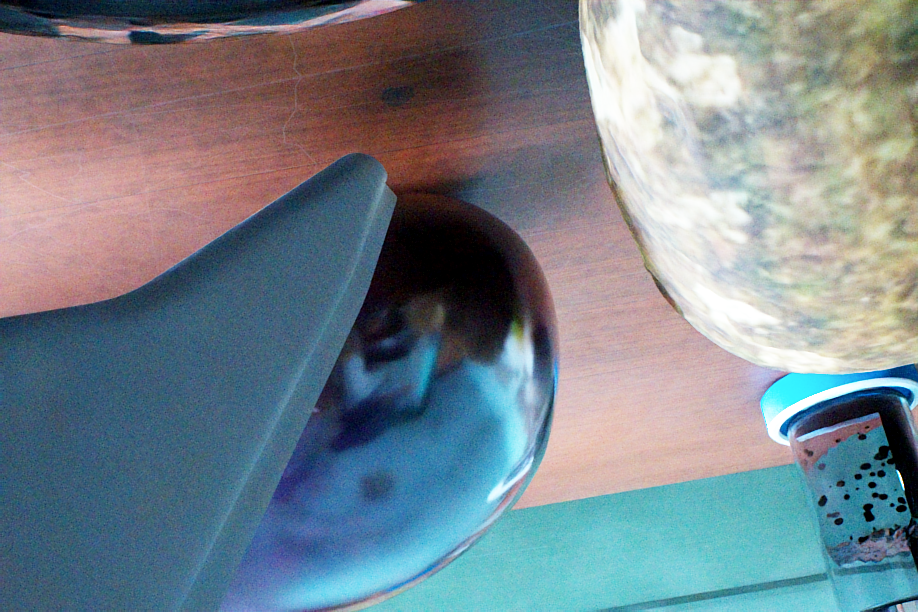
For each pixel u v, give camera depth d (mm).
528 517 583
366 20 234
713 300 206
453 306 250
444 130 269
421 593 578
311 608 282
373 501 255
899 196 175
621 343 379
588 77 203
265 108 253
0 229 278
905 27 159
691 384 416
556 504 584
